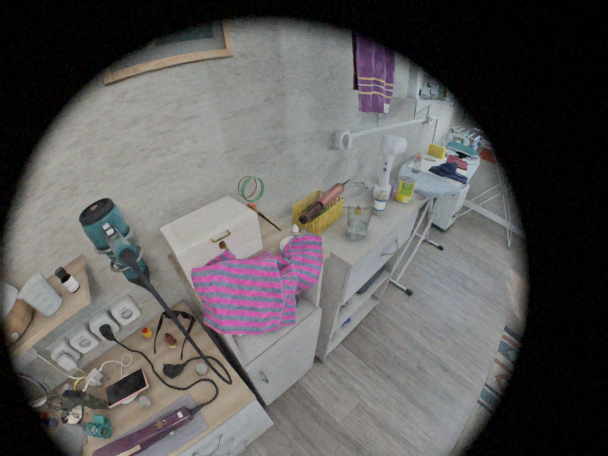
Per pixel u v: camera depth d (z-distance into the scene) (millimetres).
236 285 489
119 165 447
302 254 571
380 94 453
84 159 385
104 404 533
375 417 1058
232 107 534
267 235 674
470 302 1415
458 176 943
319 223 754
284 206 897
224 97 503
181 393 577
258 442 1063
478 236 1902
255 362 698
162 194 563
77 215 439
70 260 478
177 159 533
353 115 833
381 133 1039
